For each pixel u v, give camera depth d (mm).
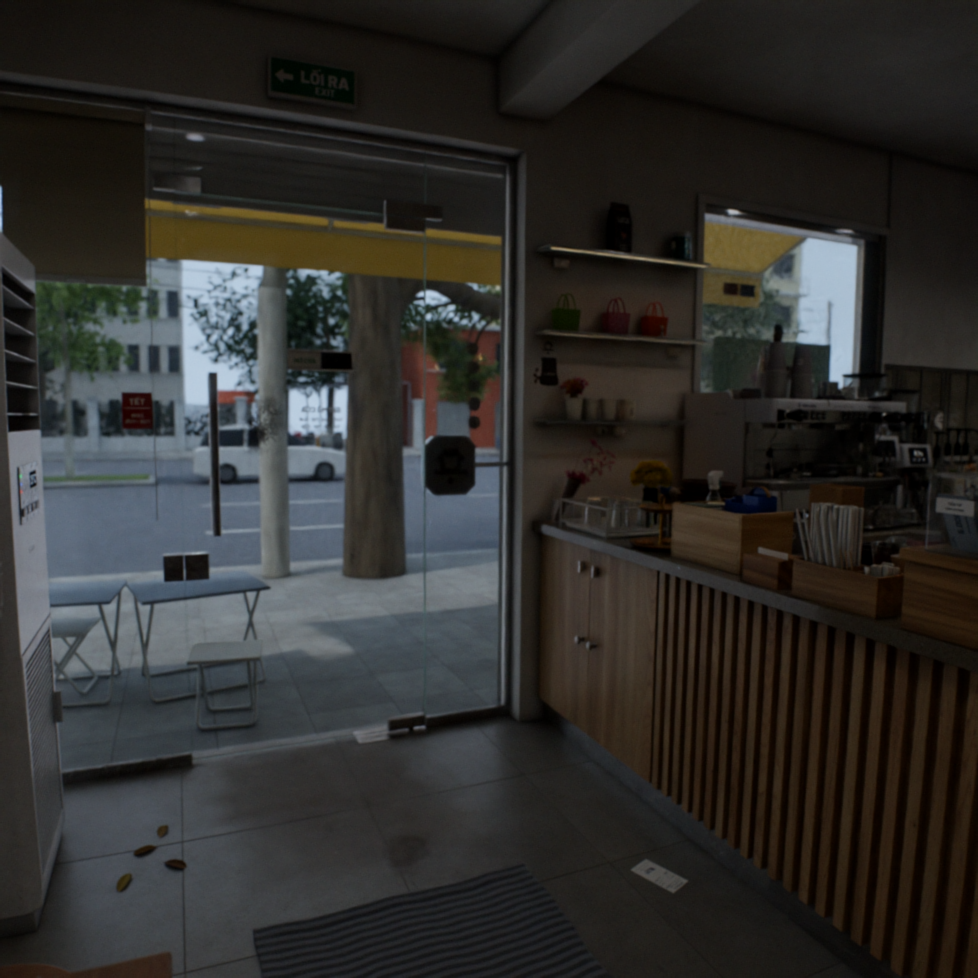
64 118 2380
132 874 2072
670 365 3352
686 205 3310
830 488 2236
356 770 2742
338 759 2828
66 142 2389
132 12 2360
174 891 2002
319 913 1928
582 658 2852
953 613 1425
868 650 1653
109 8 2332
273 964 1723
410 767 2772
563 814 2446
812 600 1770
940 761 1479
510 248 3089
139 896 1975
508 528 3205
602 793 2587
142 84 2395
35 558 1988
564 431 3161
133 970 837
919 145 3694
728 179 3392
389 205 2862
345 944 1804
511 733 3086
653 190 3232
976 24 2520
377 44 2693
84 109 2364
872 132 3549
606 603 2678
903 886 1560
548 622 3111
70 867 2093
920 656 1520
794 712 1878
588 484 3234
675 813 2368
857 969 1706
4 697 1734
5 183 2327
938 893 1493
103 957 1736
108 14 2332
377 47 2694
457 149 2956
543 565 3139
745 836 2025
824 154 3618
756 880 2025
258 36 2525
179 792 2548
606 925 1894
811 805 1802
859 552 1736
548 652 3119
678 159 3271
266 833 2306
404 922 1891
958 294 4100
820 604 1737
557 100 2782
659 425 3358
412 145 2880
